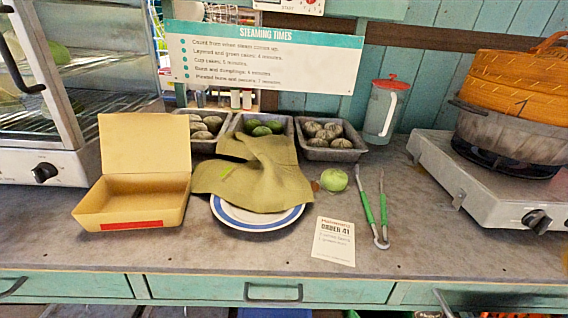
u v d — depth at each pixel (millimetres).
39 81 399
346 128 855
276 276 402
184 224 461
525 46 860
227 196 516
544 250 478
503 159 592
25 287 445
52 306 757
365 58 911
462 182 554
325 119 891
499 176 541
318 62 813
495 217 482
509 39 847
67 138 451
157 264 385
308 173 651
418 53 906
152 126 502
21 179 494
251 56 799
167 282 447
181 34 762
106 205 485
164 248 412
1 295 398
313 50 794
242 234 452
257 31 763
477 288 480
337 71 829
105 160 491
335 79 843
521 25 867
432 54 909
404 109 1023
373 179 651
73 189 521
